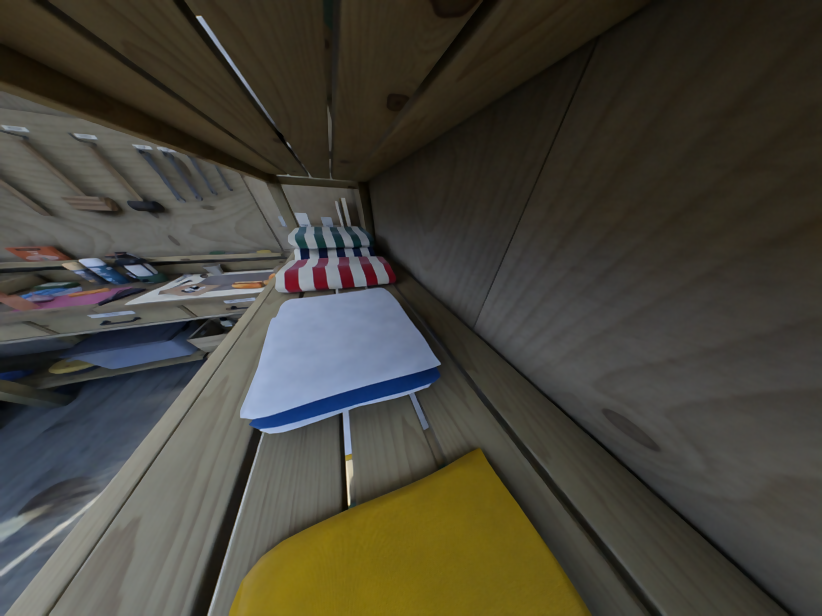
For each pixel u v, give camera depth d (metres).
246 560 0.104
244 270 1.347
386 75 0.141
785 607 0.100
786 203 0.075
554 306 0.175
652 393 0.127
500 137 0.180
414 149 0.315
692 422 0.114
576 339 0.164
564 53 0.115
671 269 0.106
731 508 0.109
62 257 0.976
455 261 0.314
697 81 0.085
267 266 1.397
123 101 0.195
